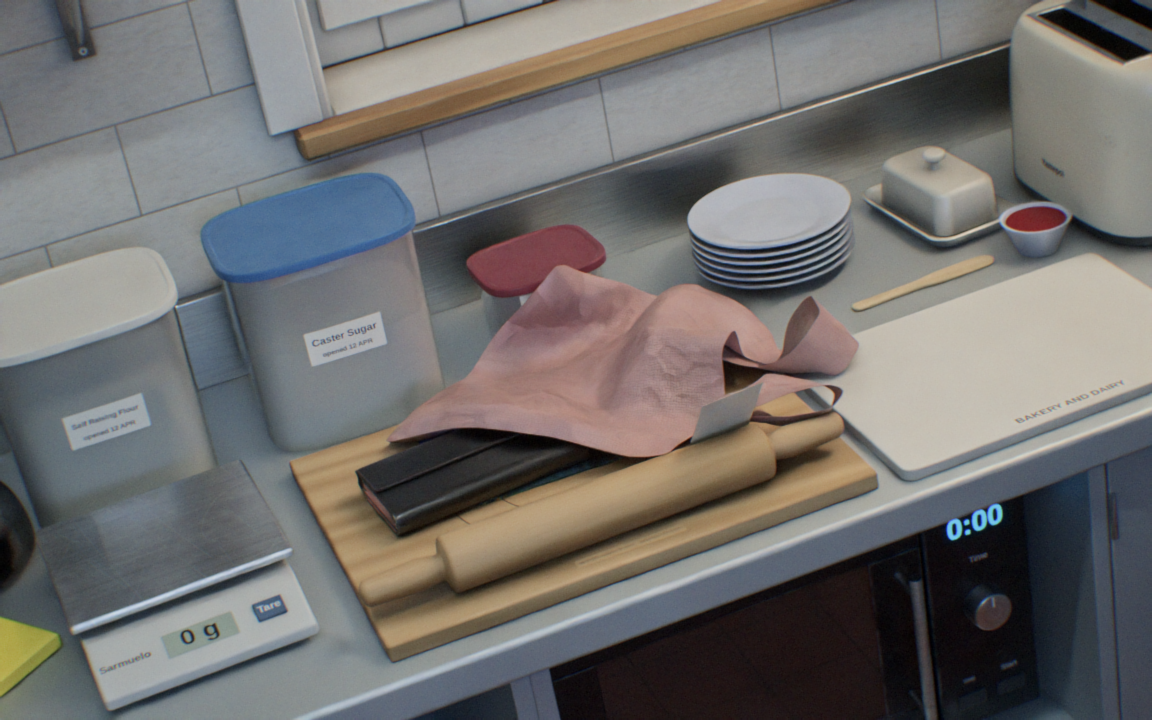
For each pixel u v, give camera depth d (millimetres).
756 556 1836
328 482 2028
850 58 2395
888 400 1991
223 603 1851
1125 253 2180
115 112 2137
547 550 1824
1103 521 1987
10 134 2110
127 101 2137
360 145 2240
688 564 1839
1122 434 1919
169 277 2046
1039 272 2152
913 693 2105
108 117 2137
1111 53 2202
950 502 1883
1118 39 2181
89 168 2151
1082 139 2172
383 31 2341
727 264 2237
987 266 2208
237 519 1926
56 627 1927
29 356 1960
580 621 1801
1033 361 2005
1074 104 2167
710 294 2122
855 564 2022
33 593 1984
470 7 2362
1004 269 2196
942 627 2091
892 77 2420
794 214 2267
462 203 2306
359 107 2226
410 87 2243
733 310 2109
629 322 2207
